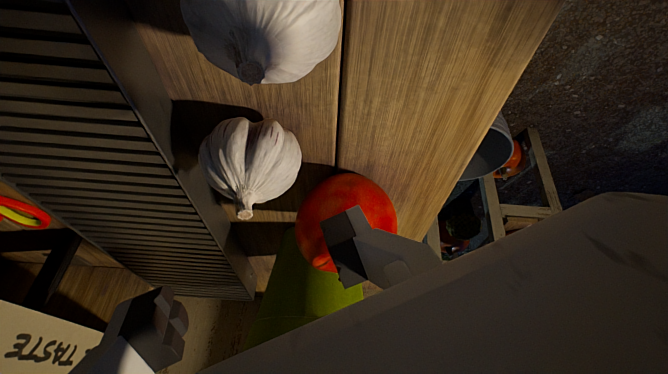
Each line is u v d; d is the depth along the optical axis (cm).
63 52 14.2
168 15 16.0
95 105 17.0
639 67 128.4
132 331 10.0
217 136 19.0
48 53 14.3
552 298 6.2
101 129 18.2
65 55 14.4
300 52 12.1
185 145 22.4
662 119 149.1
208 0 10.9
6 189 30.6
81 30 13.4
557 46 122.8
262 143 18.7
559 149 169.1
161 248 32.3
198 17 11.7
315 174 26.3
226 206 31.3
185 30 16.6
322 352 6.6
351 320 7.1
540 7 14.8
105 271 47.3
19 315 26.0
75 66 14.9
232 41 11.3
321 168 25.6
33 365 27.7
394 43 16.7
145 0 15.4
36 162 21.2
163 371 50.7
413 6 15.1
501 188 199.7
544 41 121.4
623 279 6.2
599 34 118.3
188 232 29.3
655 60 125.7
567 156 173.3
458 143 22.5
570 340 5.6
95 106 16.9
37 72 15.2
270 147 18.9
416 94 19.3
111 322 10.5
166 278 40.4
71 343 31.4
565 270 6.6
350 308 7.4
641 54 123.9
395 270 8.9
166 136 19.9
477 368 5.6
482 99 19.3
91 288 46.0
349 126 21.7
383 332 6.6
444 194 27.8
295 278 29.4
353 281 11.3
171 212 26.2
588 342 5.5
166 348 10.5
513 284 6.7
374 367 6.1
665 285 5.9
